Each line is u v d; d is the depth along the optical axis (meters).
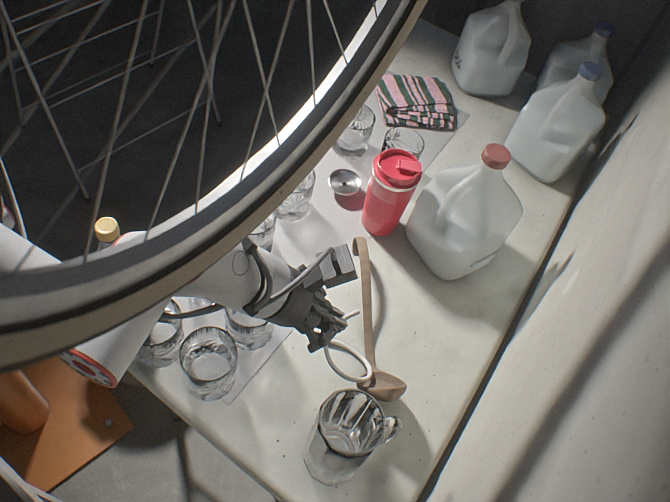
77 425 1.406
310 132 0.501
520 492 0.430
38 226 1.794
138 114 2.190
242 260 0.584
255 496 1.370
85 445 1.377
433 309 0.963
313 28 2.739
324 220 1.055
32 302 0.286
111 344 0.556
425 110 1.269
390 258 1.021
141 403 1.480
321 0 2.918
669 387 0.302
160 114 2.207
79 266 0.325
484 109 1.343
